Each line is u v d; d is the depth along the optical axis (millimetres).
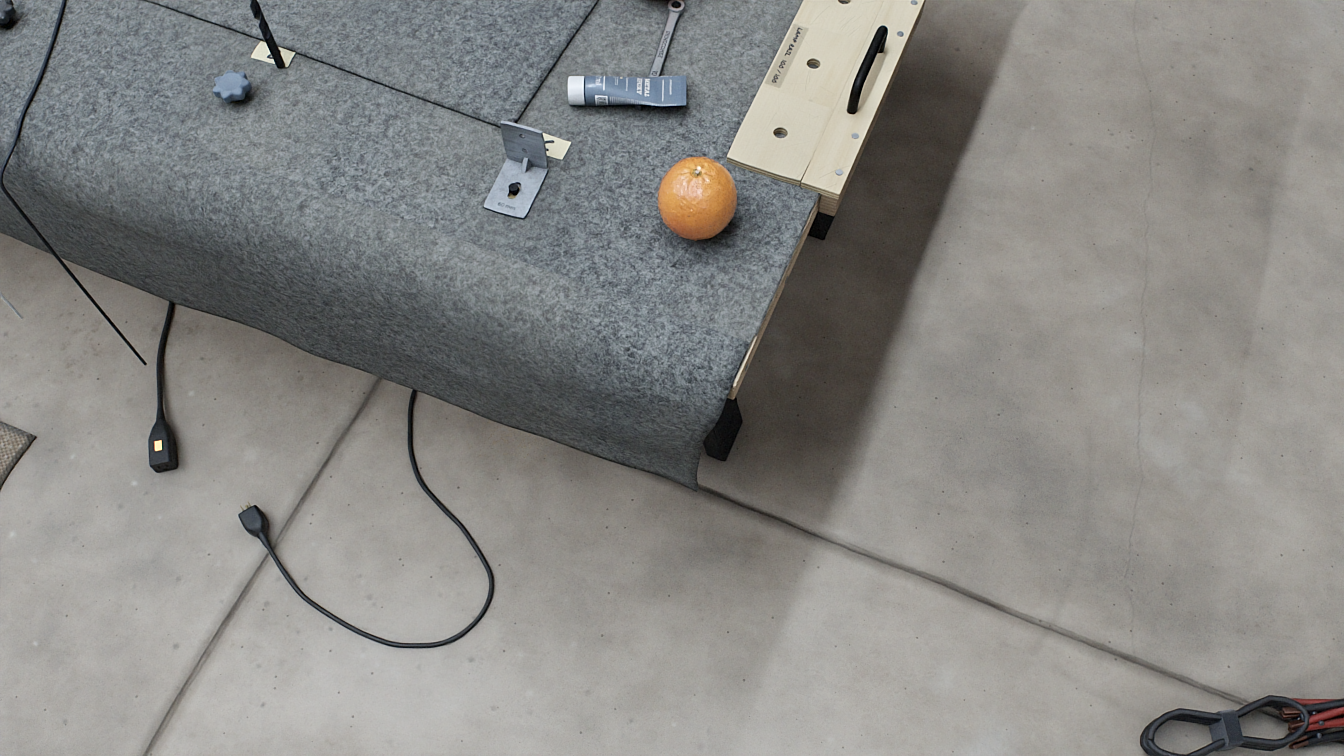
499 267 1101
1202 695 1706
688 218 1064
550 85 1206
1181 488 1858
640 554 1807
